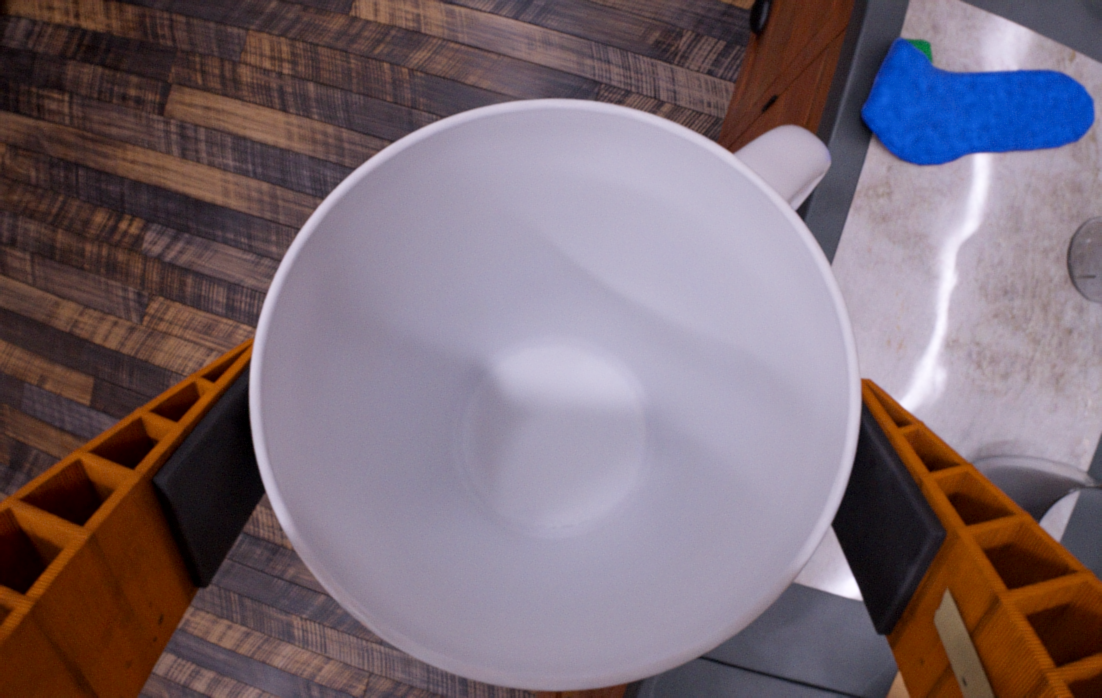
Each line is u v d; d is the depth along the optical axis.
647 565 0.116
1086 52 0.411
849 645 0.457
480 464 0.172
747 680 0.464
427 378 0.147
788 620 0.458
